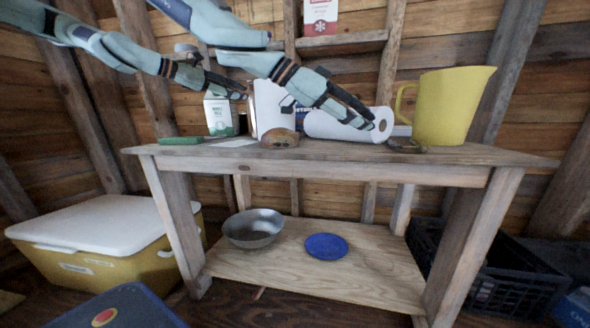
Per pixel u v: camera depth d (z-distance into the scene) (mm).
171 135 1223
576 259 699
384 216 1181
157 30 1058
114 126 1228
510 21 690
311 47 807
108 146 1242
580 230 967
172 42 1066
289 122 595
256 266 766
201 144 569
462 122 436
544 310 627
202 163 504
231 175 1167
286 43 813
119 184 1319
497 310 668
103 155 1232
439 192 1052
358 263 772
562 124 826
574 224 831
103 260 654
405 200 864
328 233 950
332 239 916
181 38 1047
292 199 1108
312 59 944
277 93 548
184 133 1277
